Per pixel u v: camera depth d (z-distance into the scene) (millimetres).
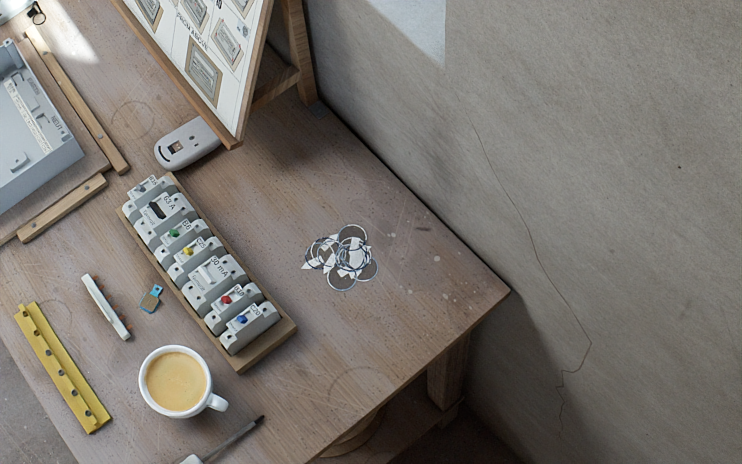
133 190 1083
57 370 961
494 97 845
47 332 1006
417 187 1168
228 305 992
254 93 1164
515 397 1427
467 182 1020
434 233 1144
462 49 841
